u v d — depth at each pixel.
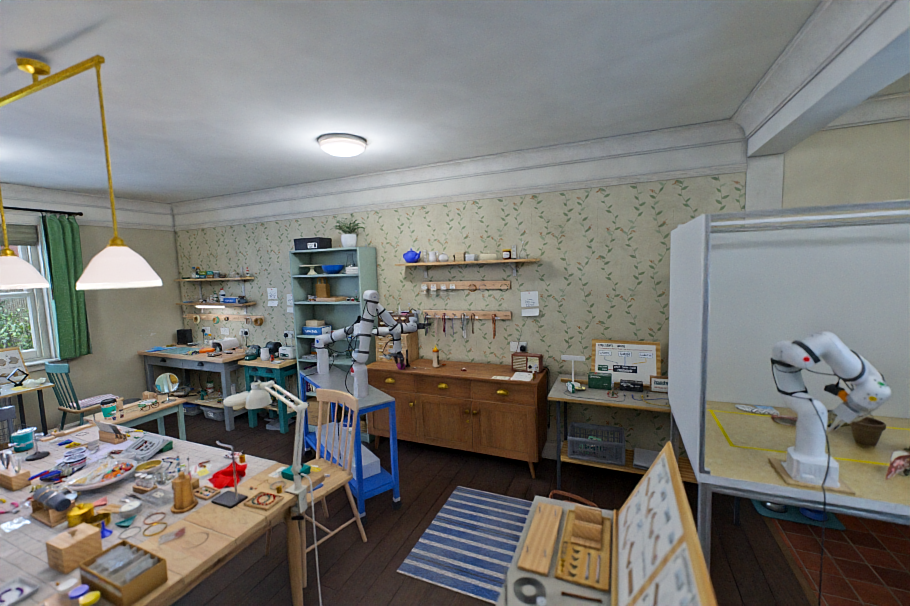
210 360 4.122
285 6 1.327
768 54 1.751
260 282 4.551
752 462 1.540
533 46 1.623
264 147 2.823
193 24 1.406
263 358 4.123
